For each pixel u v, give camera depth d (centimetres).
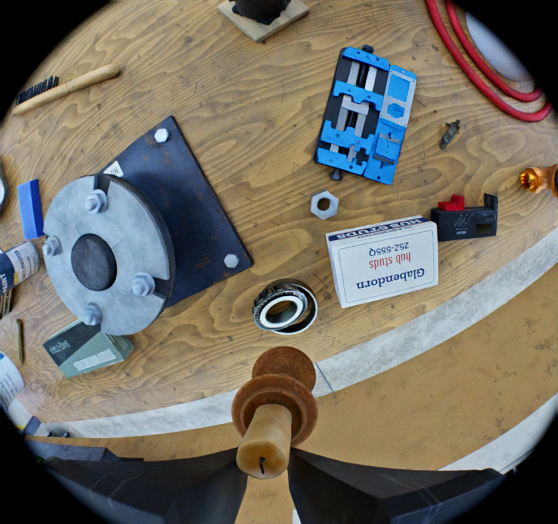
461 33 22.4
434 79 27.2
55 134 29.8
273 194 33.7
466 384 22.1
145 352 43.1
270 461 6.7
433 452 17.9
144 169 31.4
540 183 26.9
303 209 34.3
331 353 41.9
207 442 32.0
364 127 29.5
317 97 29.3
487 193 32.0
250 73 28.3
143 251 25.1
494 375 20.6
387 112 28.6
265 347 41.6
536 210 32.5
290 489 7.7
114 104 29.0
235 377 44.1
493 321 26.5
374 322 39.8
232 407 12.1
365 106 28.2
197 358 42.9
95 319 27.0
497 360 21.8
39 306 41.2
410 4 22.6
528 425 13.3
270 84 28.8
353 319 39.6
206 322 40.3
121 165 31.2
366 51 25.7
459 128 29.4
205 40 26.3
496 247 35.2
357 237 31.1
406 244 30.4
